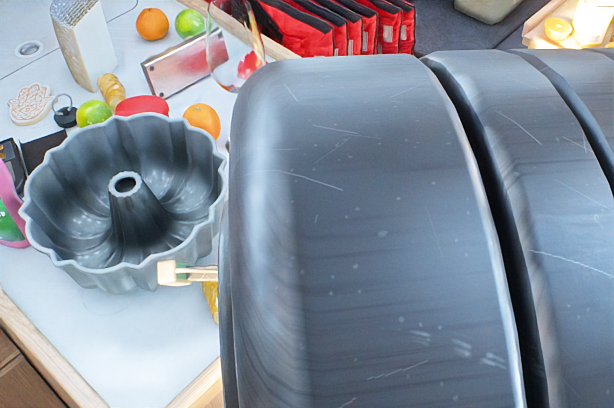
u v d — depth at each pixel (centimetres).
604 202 5.8
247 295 5.3
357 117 6.2
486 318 5.3
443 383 5.1
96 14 92.1
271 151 5.9
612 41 148.0
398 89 6.7
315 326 5.1
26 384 130.0
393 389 5.0
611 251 5.6
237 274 5.5
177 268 46.1
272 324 5.1
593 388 5.3
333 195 5.6
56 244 75.8
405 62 7.4
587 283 5.5
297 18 110.2
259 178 5.7
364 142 6.0
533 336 5.5
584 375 5.3
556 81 7.2
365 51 130.1
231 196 6.1
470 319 5.2
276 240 5.3
